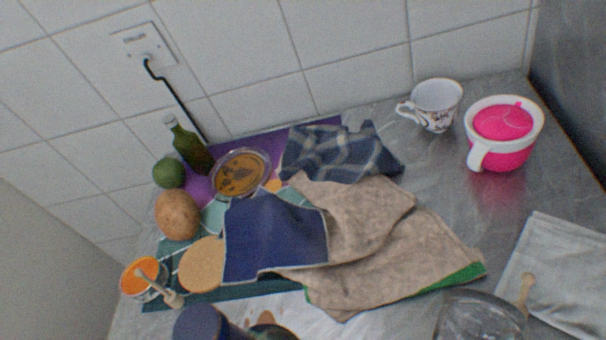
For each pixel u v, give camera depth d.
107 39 0.670
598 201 0.503
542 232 0.495
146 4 0.625
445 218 0.553
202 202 0.721
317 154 0.630
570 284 0.447
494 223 0.526
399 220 0.551
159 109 0.789
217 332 0.225
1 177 0.941
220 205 0.702
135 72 0.711
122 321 0.605
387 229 0.521
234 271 0.594
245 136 0.810
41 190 0.981
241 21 0.649
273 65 0.715
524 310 0.425
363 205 0.544
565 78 0.577
